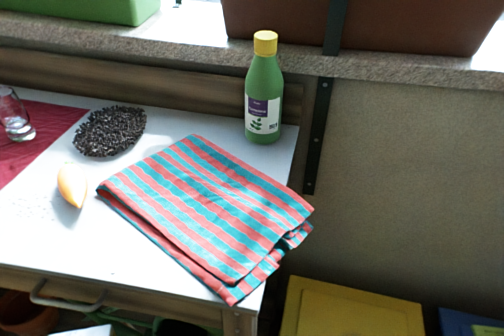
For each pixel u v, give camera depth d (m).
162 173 0.648
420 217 0.937
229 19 0.737
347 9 0.677
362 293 1.022
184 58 0.771
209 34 0.784
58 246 0.551
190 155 0.695
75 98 0.865
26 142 0.735
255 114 0.696
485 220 0.900
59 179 0.605
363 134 0.815
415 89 0.727
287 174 0.676
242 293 0.486
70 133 0.762
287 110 0.778
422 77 0.694
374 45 0.714
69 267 0.524
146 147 0.731
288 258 1.166
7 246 0.551
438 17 0.658
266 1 0.697
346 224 1.011
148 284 0.504
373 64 0.696
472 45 0.681
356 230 1.017
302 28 0.719
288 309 0.983
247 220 0.564
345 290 1.028
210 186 0.619
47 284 0.605
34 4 0.814
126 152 0.719
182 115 0.821
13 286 0.632
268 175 0.673
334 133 0.829
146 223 0.576
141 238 0.562
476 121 0.745
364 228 1.006
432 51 0.701
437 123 0.763
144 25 0.812
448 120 0.754
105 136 0.723
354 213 0.977
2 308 1.036
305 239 1.089
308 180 0.927
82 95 0.872
